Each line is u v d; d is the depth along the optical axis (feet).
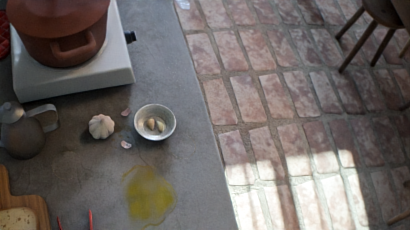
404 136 6.169
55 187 2.913
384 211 5.851
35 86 2.867
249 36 6.663
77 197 2.892
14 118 2.549
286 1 6.893
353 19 5.965
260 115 6.269
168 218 2.842
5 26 3.245
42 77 2.857
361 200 5.903
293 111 6.294
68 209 2.873
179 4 6.859
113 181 2.914
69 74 2.857
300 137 6.171
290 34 6.686
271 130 6.214
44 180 2.928
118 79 2.975
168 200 2.870
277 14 6.813
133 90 3.087
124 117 3.032
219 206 2.854
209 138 2.978
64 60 2.736
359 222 5.821
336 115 6.275
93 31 2.547
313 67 6.511
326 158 6.079
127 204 2.872
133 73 2.973
